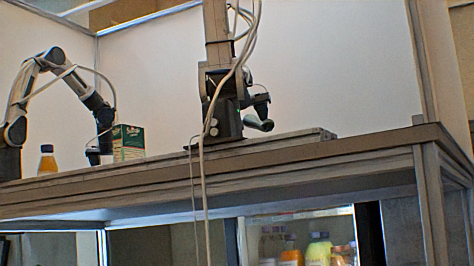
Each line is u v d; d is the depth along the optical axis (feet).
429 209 2.908
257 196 5.527
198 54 7.467
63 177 4.139
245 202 6.218
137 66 7.927
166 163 3.697
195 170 3.540
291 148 3.257
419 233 6.263
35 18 7.254
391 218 6.438
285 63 6.856
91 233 8.534
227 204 6.288
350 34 6.510
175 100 7.544
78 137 7.691
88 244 8.537
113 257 8.758
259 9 3.565
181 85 7.530
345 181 4.781
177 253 10.178
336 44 6.577
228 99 3.660
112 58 8.169
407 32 6.194
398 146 3.006
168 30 7.753
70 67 5.334
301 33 6.806
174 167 3.616
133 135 4.914
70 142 7.529
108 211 5.895
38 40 7.252
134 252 9.257
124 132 4.825
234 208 6.756
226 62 3.741
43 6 12.761
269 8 7.056
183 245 10.139
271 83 6.911
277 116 6.817
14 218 4.313
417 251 6.247
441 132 3.060
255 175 3.380
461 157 4.248
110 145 5.781
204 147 3.577
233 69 3.655
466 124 5.365
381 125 6.208
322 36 6.673
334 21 6.624
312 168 3.246
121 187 3.802
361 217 6.601
